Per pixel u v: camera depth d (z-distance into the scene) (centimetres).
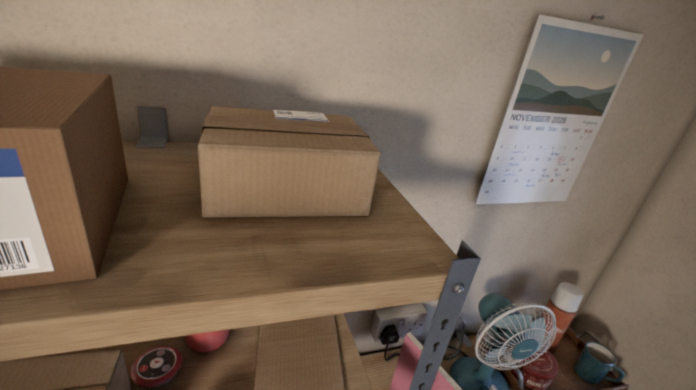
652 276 109.9
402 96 68.9
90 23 49.2
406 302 36.8
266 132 41.3
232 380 62.9
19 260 26.6
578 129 85.5
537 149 84.5
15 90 29.4
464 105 74.2
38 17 47.3
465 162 81.6
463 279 37.5
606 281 123.3
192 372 63.2
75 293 27.9
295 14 56.4
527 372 97.6
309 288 32.1
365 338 101.5
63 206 26.0
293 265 34.6
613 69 79.9
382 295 35.2
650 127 95.4
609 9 73.7
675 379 104.9
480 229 94.2
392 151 74.2
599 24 74.8
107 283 29.3
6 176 23.8
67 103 28.3
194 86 57.0
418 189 81.2
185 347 67.4
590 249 115.0
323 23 58.3
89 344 27.5
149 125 57.4
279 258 35.3
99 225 31.1
